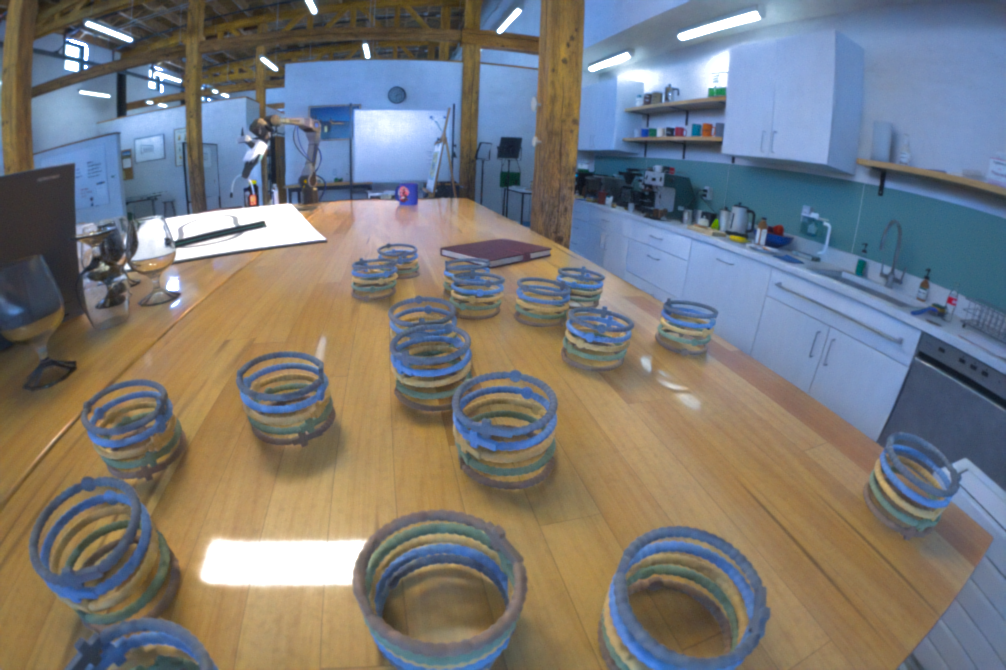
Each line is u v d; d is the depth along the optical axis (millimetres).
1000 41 649
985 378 817
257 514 224
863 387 1380
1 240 321
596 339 403
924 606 134
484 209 1800
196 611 154
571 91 2999
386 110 4633
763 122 2083
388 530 167
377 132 4716
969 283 1161
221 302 580
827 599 162
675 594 185
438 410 340
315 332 488
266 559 194
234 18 8118
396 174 4972
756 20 2078
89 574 114
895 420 1211
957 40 893
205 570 178
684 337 521
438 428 325
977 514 552
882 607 145
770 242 2242
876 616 142
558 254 962
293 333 483
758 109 2098
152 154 7971
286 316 534
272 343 453
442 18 9352
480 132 6963
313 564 197
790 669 131
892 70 1342
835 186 1919
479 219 1475
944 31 944
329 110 6229
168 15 6605
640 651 125
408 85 6378
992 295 1038
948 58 987
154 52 4991
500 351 461
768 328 1957
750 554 203
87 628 122
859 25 1439
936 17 953
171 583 158
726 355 472
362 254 892
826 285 1551
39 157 4889
